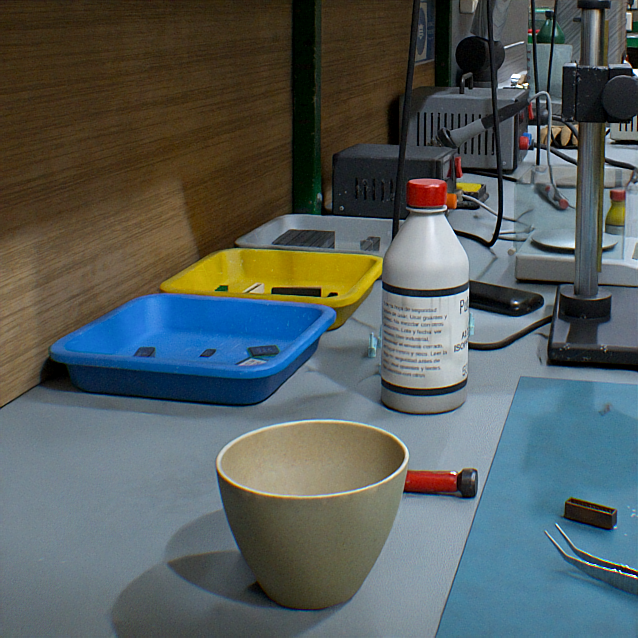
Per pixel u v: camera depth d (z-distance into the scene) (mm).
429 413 831
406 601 577
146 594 580
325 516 539
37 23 857
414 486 698
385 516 563
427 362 825
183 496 692
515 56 3605
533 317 1088
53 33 880
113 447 764
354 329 1040
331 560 550
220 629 549
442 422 819
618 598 580
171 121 1098
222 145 1229
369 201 1495
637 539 644
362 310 1102
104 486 704
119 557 617
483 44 2543
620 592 586
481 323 1066
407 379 828
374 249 1329
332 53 1626
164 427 800
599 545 636
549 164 1637
